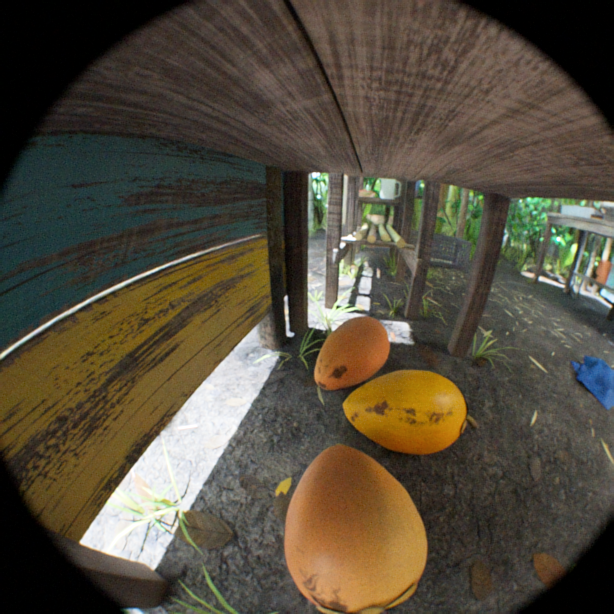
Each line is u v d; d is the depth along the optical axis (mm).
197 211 226
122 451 145
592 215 699
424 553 114
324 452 239
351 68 73
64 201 75
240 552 172
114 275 139
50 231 72
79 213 91
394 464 298
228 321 339
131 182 129
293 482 273
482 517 193
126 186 126
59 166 60
